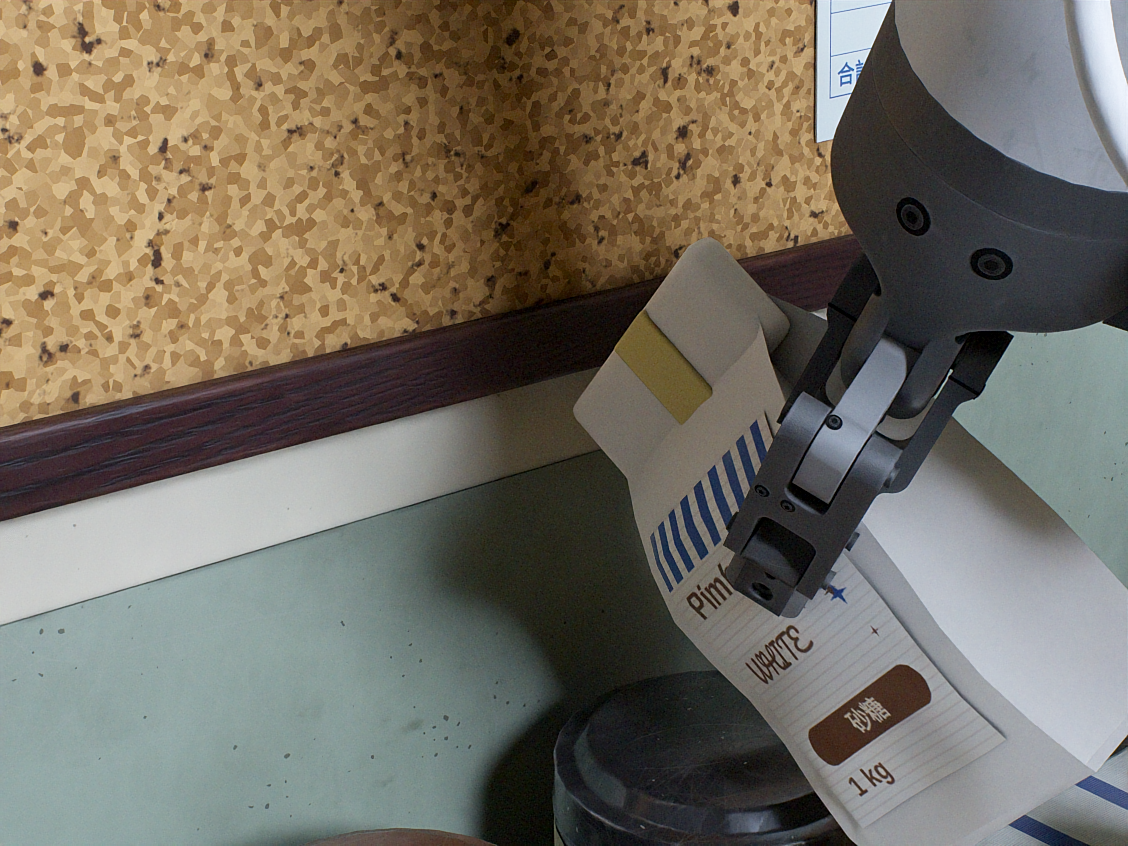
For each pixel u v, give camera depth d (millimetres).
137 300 475
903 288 355
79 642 509
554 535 613
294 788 573
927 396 369
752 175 603
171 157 469
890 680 445
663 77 566
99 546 506
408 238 523
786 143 608
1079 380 782
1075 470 799
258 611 545
